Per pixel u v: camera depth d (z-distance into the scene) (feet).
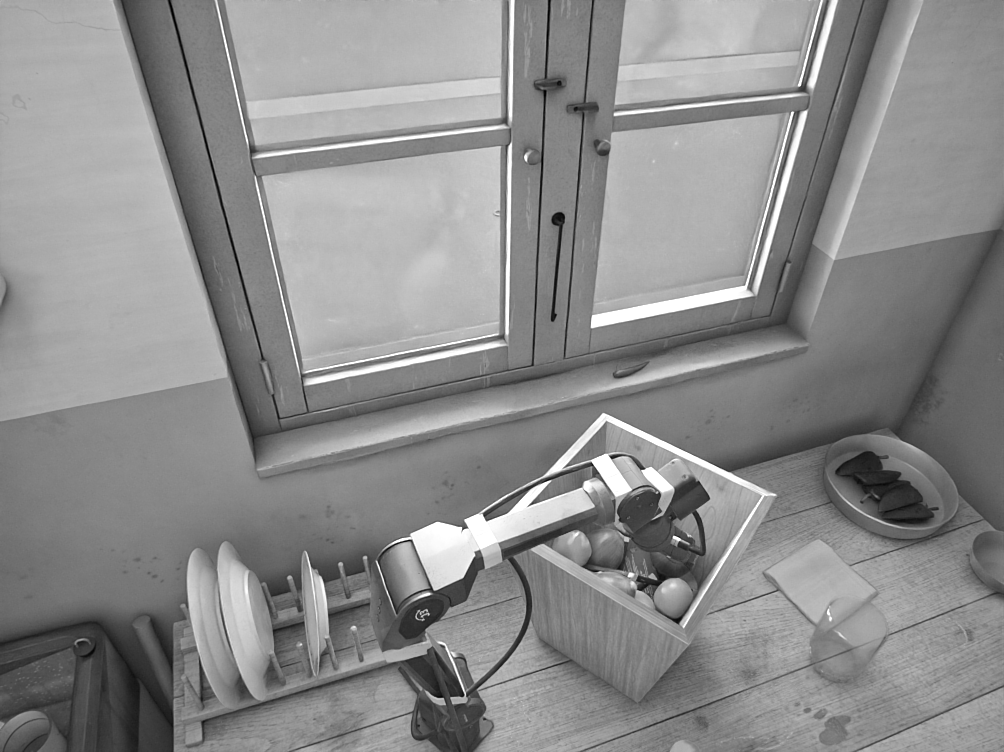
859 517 4.413
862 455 4.835
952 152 3.779
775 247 4.054
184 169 2.720
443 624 3.907
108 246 2.611
